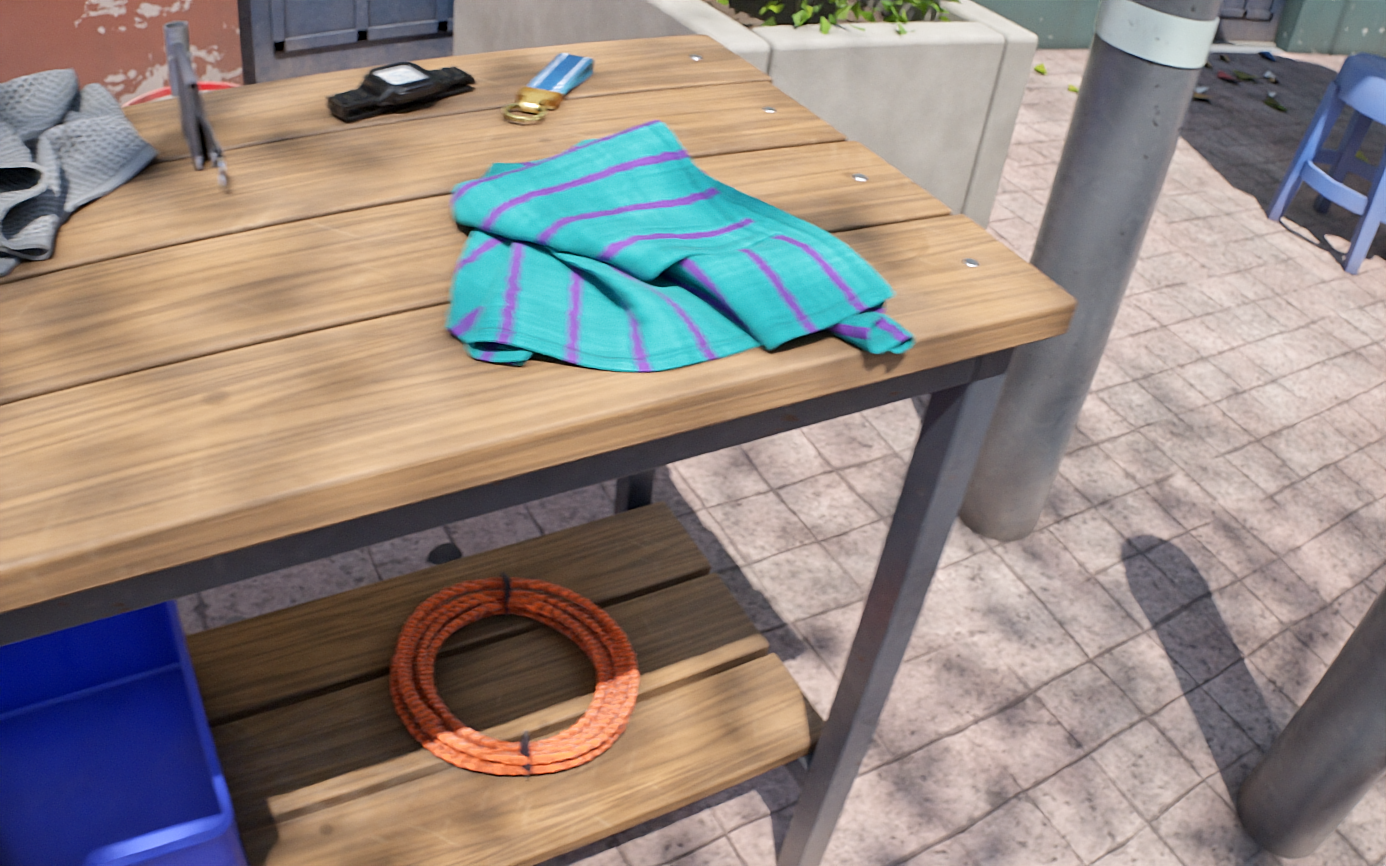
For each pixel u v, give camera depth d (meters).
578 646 0.952
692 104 0.729
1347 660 0.939
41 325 0.455
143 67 1.944
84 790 0.754
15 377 0.424
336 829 0.776
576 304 0.507
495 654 0.932
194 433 0.412
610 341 0.492
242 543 0.396
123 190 0.560
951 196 1.616
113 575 0.372
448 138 0.646
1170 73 0.980
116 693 0.830
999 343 0.569
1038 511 1.392
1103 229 1.102
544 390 0.461
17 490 0.373
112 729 0.802
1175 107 1.009
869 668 0.772
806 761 0.907
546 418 0.447
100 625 0.797
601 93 0.729
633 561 1.041
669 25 1.359
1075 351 1.205
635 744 0.879
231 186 0.574
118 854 0.719
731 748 0.887
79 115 0.593
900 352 0.517
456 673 0.910
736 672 0.951
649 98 0.729
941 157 1.552
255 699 0.856
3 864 0.689
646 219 0.542
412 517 0.452
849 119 1.419
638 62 0.785
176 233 0.529
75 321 0.461
